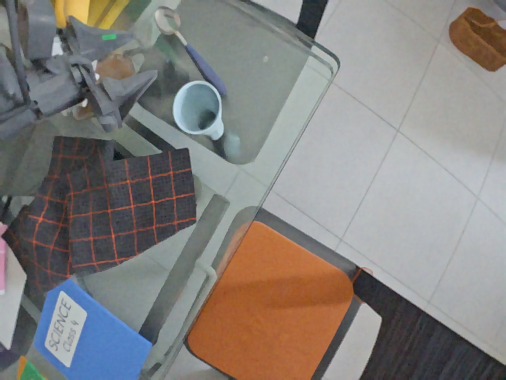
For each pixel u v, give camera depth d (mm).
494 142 1085
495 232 1068
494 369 234
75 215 295
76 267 281
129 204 310
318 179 1075
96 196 303
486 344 1047
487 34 992
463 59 1100
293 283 576
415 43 1101
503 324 1050
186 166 320
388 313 462
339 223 1069
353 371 1044
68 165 316
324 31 1101
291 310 574
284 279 577
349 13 1105
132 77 258
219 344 570
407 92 1091
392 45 1100
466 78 1097
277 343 571
